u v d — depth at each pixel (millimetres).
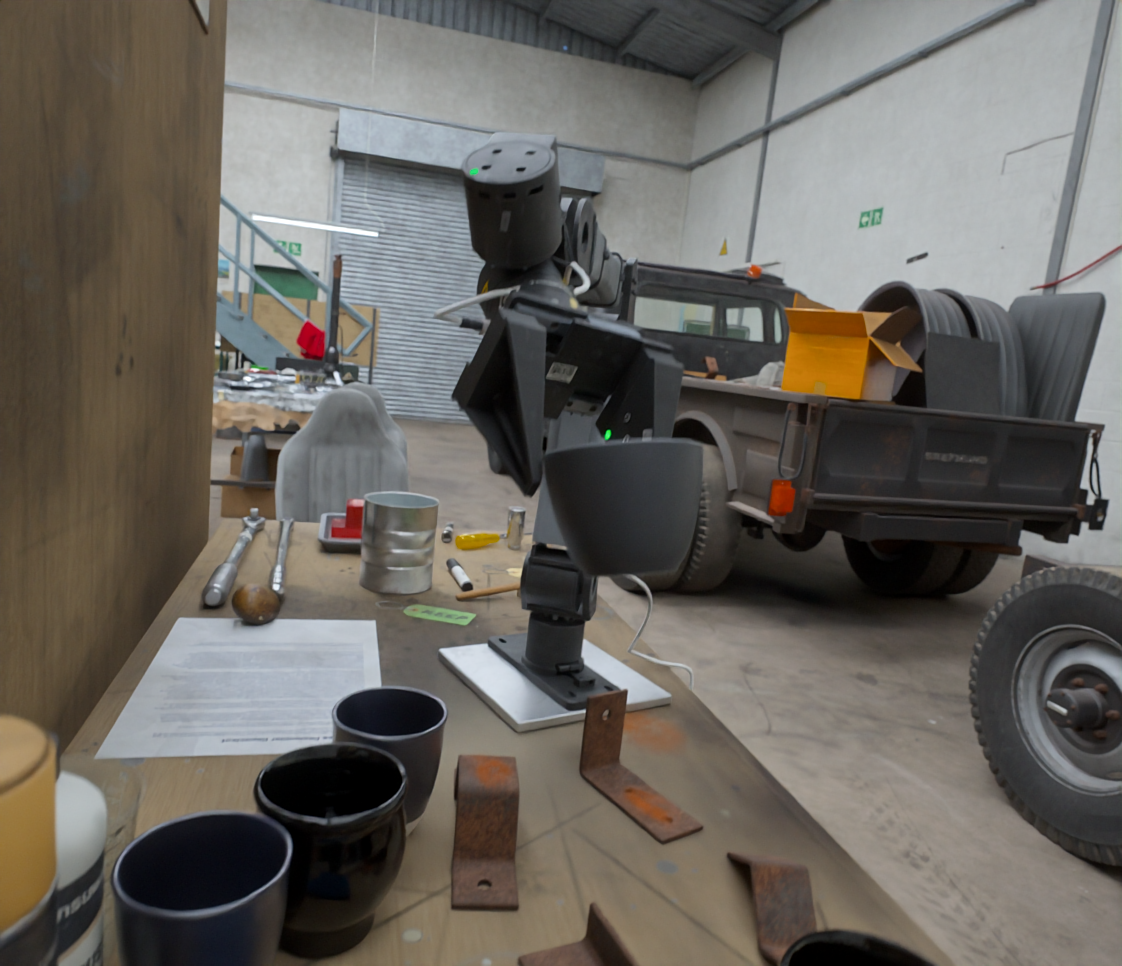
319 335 7813
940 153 7012
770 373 4421
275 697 782
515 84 11436
